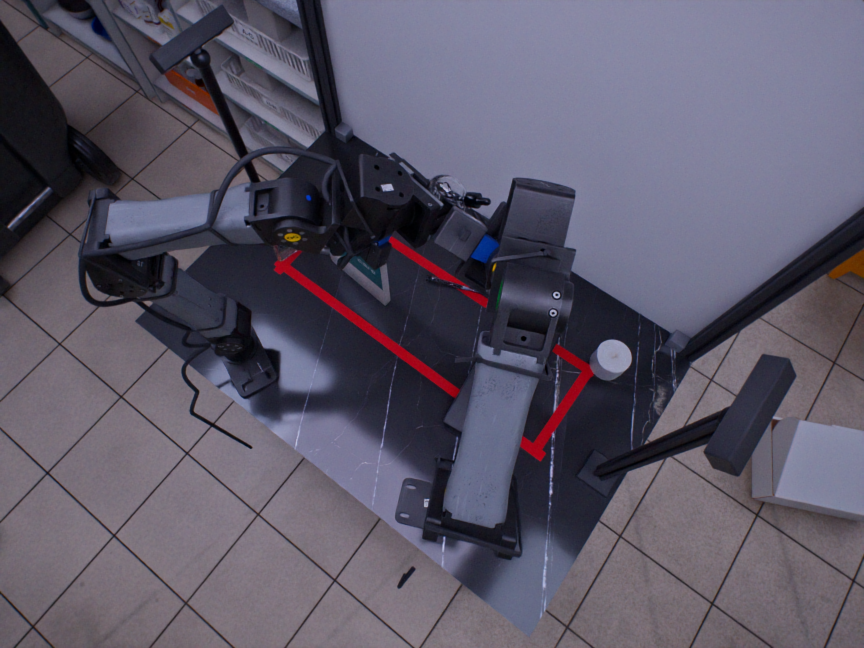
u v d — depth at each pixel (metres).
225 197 0.640
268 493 1.722
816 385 1.851
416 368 1.065
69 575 1.638
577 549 0.951
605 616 1.603
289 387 1.051
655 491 1.728
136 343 1.897
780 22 0.557
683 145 0.740
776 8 0.550
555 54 0.754
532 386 0.491
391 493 0.983
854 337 1.912
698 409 1.821
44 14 2.292
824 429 1.566
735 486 1.734
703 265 0.891
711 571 1.647
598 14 0.671
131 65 2.117
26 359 1.876
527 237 0.522
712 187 0.763
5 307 1.944
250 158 0.609
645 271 0.994
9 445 1.773
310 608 1.609
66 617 1.598
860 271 1.896
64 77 2.315
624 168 0.836
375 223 0.637
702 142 0.718
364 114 1.168
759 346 1.900
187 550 1.663
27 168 1.880
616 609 1.610
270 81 1.777
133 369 1.864
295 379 1.057
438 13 0.826
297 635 1.584
